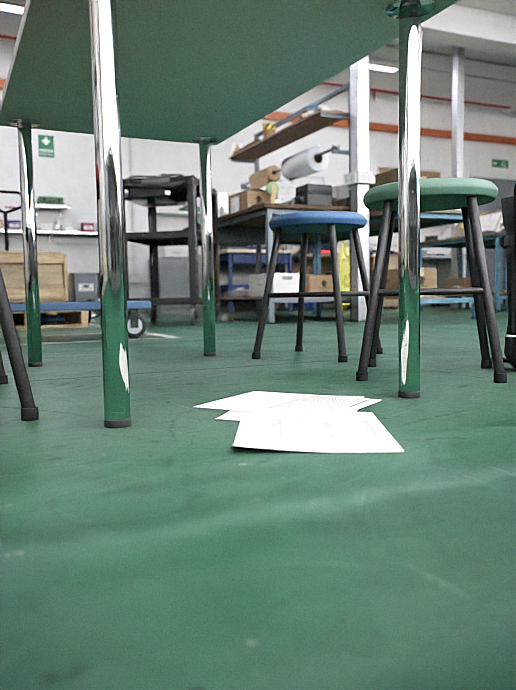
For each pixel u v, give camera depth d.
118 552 0.509
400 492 0.648
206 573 0.467
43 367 1.928
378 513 0.587
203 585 0.447
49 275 4.719
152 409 1.160
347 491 0.654
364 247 4.845
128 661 0.357
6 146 7.705
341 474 0.717
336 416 1.050
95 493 0.664
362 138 4.783
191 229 4.642
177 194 5.274
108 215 0.973
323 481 0.691
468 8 7.000
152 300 4.739
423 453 0.805
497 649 0.363
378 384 1.429
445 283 7.813
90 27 0.962
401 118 1.204
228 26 1.269
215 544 0.521
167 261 8.087
